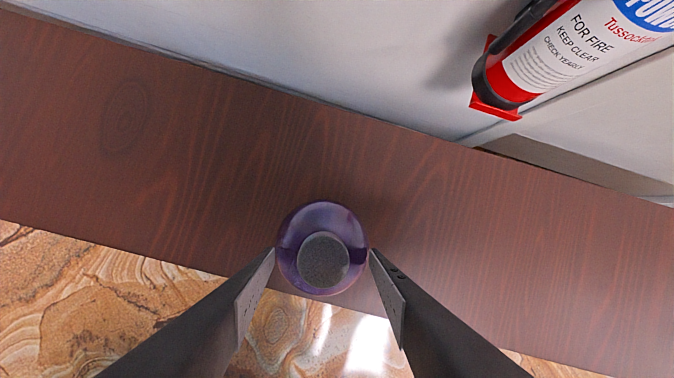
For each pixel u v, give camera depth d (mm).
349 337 241
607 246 265
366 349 242
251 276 101
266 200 244
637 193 1050
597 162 887
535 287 257
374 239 249
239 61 830
